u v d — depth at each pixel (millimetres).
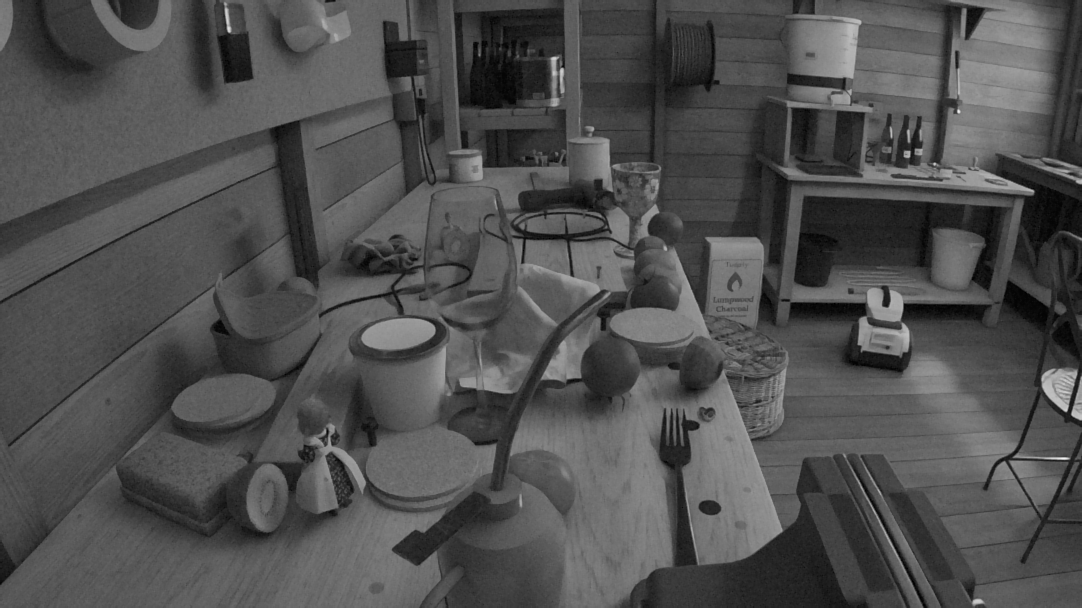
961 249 2756
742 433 574
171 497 450
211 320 803
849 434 2050
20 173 398
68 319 531
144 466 473
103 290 585
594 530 464
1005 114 2864
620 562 432
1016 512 1582
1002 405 2131
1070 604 1240
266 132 938
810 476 324
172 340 713
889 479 311
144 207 651
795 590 283
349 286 965
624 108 3072
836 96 2511
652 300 782
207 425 566
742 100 3004
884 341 2382
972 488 1715
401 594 407
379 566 431
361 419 614
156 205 673
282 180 1003
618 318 753
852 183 2579
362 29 1161
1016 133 2897
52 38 414
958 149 2979
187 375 745
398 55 1308
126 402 622
